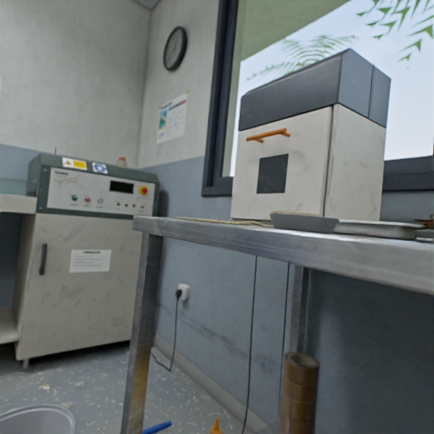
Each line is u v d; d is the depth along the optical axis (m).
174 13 2.332
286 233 0.381
